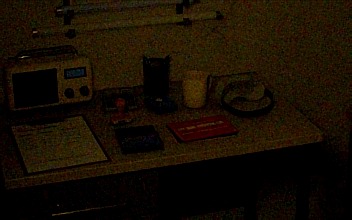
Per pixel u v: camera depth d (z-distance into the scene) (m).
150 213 2.121
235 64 2.628
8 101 2.268
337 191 2.957
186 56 2.556
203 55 2.576
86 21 2.401
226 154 2.114
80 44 2.419
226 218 2.822
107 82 2.491
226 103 2.292
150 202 2.103
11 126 2.207
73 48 2.321
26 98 2.271
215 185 2.717
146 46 2.496
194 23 2.528
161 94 2.403
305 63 2.721
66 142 2.116
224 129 2.195
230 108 2.286
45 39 2.375
